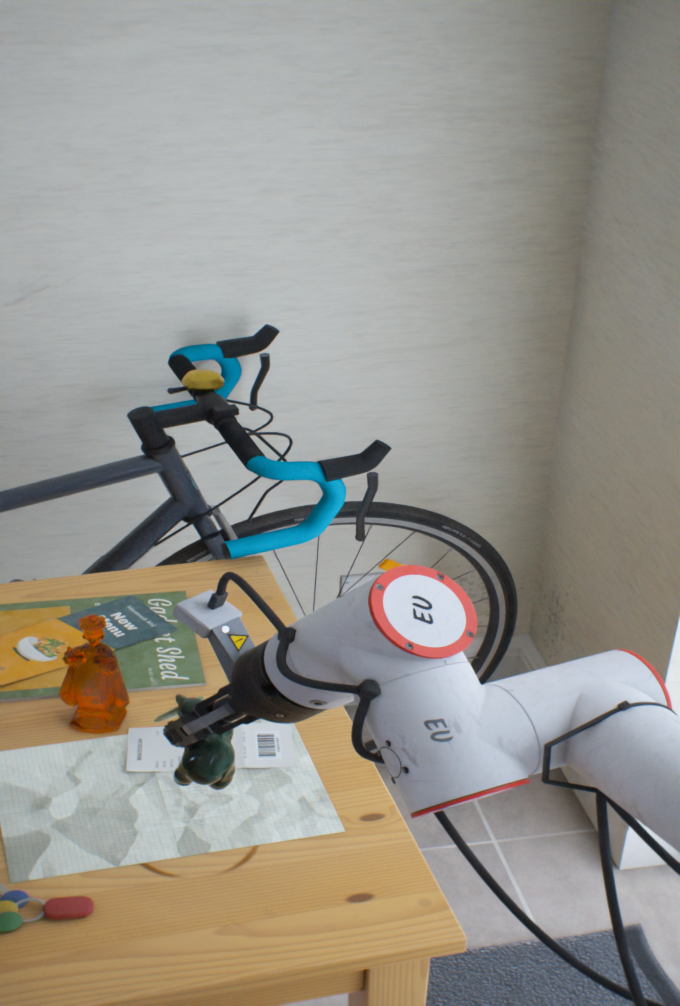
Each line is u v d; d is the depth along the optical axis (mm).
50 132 1949
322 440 2336
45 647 1667
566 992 2076
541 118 2064
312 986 1313
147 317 2144
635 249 2006
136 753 1502
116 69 1913
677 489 1967
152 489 2334
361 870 1356
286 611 1755
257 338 2131
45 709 1571
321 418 2310
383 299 2198
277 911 1307
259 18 1906
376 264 2159
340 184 2070
